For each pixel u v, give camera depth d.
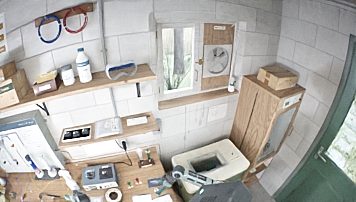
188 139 1.378
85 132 0.845
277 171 1.486
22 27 0.501
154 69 0.964
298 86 1.107
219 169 1.099
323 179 0.870
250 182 1.741
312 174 1.010
